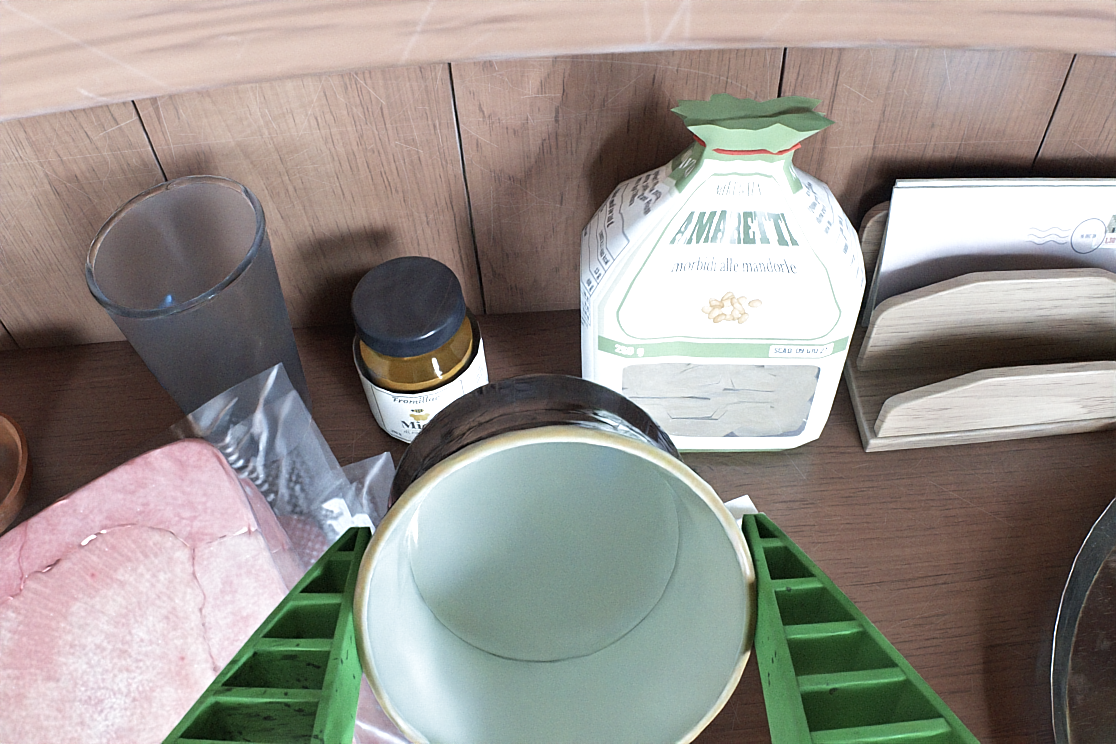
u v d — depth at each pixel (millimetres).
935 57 423
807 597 176
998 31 77
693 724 183
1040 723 403
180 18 74
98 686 285
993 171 484
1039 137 463
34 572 307
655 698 197
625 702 202
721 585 190
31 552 311
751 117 364
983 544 462
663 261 396
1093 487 476
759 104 367
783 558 187
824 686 154
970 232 475
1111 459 485
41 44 74
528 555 241
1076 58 419
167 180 476
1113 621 427
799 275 394
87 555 310
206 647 293
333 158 468
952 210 466
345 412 536
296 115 445
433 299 459
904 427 484
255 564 309
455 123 455
